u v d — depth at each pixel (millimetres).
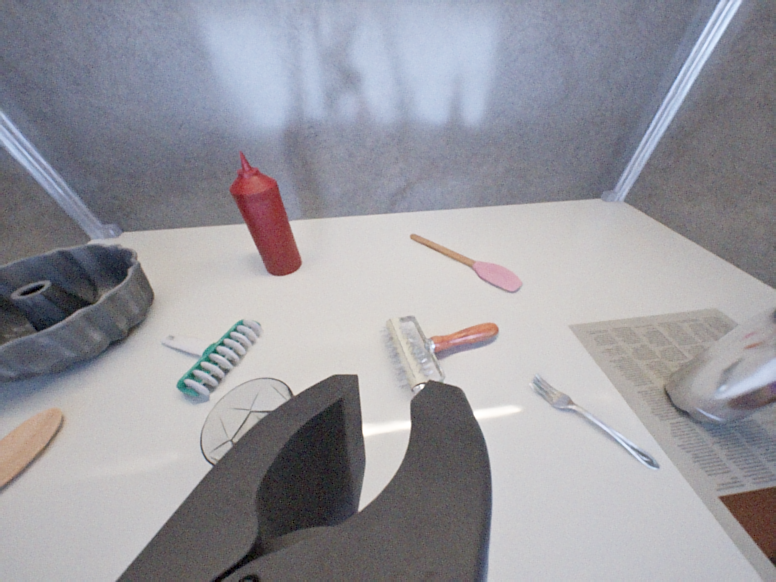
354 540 56
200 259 622
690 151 644
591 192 820
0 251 519
